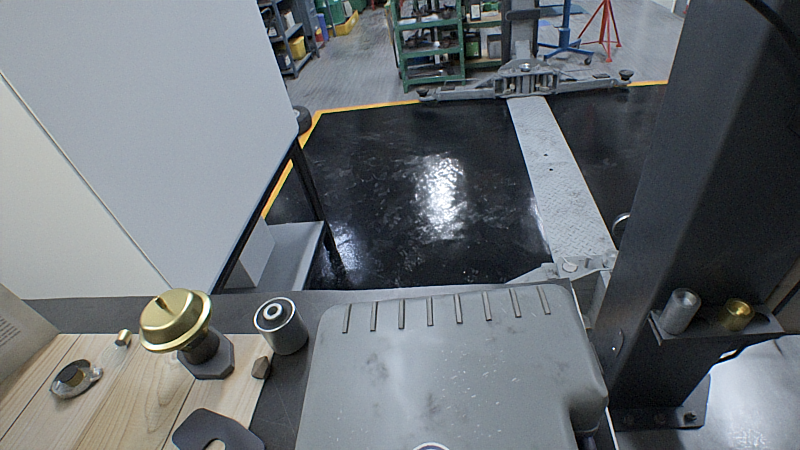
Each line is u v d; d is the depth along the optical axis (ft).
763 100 1.801
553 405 0.776
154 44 2.765
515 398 0.799
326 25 18.959
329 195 8.394
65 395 1.296
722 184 2.154
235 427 1.165
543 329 0.914
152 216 2.685
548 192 7.405
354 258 6.824
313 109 12.188
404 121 10.629
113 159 2.372
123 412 1.261
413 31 17.881
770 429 3.899
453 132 9.795
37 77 1.900
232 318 1.534
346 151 9.776
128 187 2.483
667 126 2.520
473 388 0.829
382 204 7.897
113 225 2.397
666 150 2.560
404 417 0.800
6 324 1.397
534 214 7.078
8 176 2.145
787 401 4.076
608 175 7.674
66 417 1.267
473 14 11.513
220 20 3.647
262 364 1.291
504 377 0.838
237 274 5.333
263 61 4.521
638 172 7.627
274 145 4.718
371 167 9.030
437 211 7.501
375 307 1.022
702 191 2.204
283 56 14.535
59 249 2.576
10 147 2.005
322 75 14.672
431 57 13.066
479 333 0.930
